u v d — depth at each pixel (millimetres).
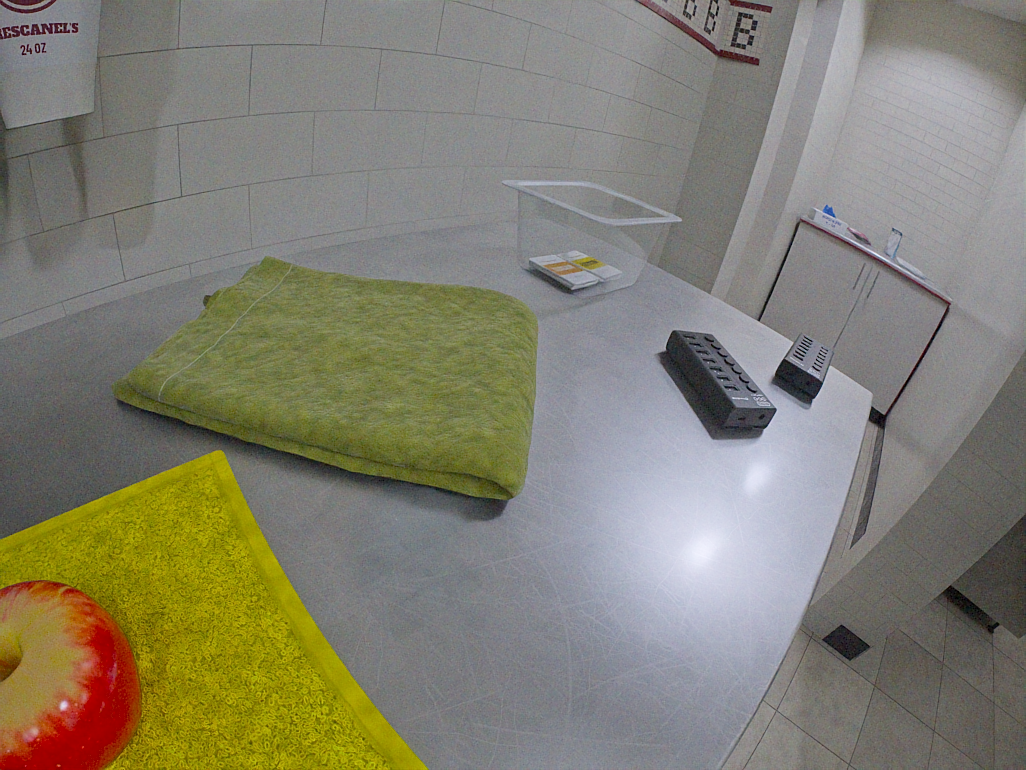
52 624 83
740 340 498
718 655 190
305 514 221
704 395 372
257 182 414
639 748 150
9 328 271
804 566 242
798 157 1723
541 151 680
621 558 235
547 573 221
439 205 609
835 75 1568
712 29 773
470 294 393
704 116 942
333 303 361
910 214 1990
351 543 214
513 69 550
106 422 230
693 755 147
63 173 255
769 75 784
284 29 331
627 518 259
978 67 1330
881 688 918
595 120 719
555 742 150
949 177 1718
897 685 920
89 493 187
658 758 146
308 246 504
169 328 327
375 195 531
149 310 343
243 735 122
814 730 834
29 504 164
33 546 145
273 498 224
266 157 405
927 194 1862
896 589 878
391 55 429
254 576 181
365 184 512
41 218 257
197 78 303
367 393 277
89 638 89
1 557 132
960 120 1536
